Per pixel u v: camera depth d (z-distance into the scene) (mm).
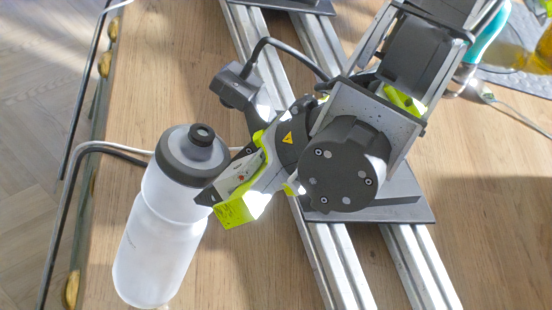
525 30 1656
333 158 621
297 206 1071
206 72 1219
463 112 1379
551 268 1185
